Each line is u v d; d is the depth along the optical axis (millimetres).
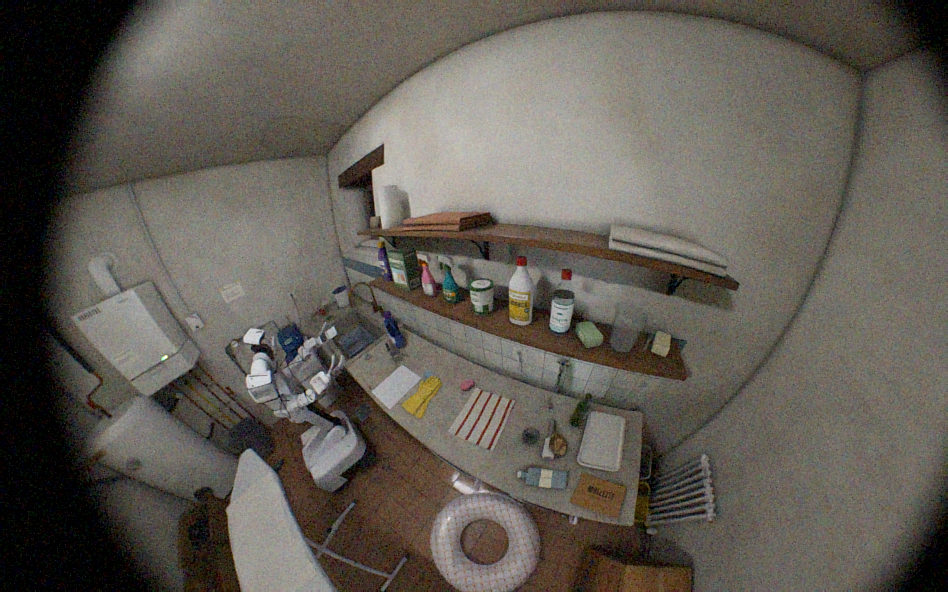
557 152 567
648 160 459
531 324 770
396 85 594
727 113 249
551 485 540
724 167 340
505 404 950
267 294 916
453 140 677
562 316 662
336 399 1431
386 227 847
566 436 777
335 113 607
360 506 627
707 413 710
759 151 245
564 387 1040
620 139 464
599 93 407
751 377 516
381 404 826
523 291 688
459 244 907
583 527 721
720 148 319
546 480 560
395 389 941
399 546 473
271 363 485
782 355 363
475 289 748
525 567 439
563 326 683
